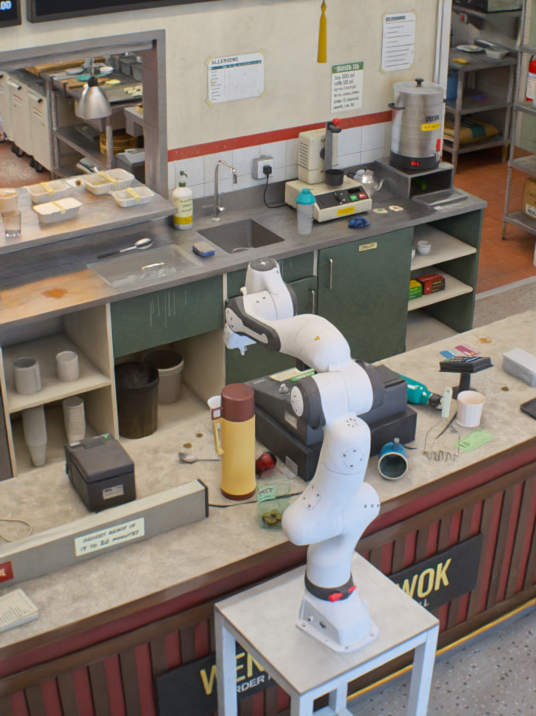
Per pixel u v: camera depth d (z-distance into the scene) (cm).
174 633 279.1
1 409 418.5
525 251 703.1
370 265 502.4
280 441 314.0
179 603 275.9
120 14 443.6
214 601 281.5
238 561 274.5
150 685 281.6
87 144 729.5
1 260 451.9
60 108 775.5
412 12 532.2
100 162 696.6
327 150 505.5
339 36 512.6
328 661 253.1
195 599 278.8
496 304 630.3
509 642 374.5
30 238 439.6
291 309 271.3
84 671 265.6
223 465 296.4
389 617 268.1
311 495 247.2
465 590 347.4
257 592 276.3
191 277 446.2
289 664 251.9
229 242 503.2
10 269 447.2
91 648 262.4
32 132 807.8
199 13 465.0
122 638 267.2
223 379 480.2
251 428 291.2
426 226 569.1
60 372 441.3
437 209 518.6
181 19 461.0
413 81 531.7
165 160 482.8
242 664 296.6
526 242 717.1
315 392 236.2
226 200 508.4
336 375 240.3
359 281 502.1
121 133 704.1
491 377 364.4
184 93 475.8
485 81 873.4
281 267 474.8
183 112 479.1
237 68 486.1
